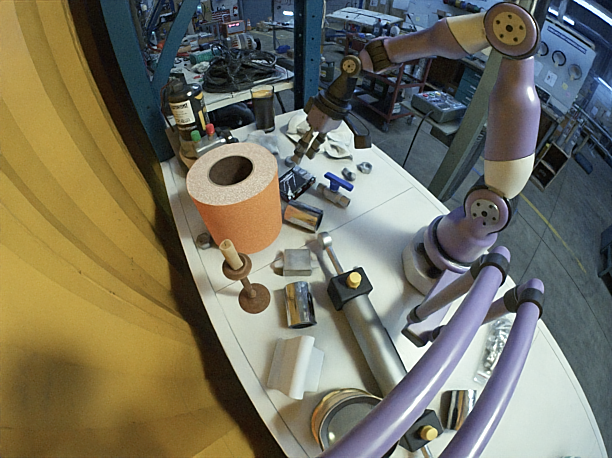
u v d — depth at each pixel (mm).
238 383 739
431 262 391
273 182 368
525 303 119
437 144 2332
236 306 399
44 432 61
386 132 2383
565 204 1976
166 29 3570
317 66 689
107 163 474
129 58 359
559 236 1666
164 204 1020
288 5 2670
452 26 170
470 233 296
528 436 223
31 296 112
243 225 380
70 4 224
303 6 547
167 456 161
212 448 246
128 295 296
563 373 281
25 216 122
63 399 105
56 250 163
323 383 330
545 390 272
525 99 155
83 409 121
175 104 403
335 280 369
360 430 70
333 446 67
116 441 126
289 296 371
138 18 444
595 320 1098
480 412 73
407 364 344
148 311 340
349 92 351
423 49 224
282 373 318
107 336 211
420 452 254
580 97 2349
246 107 1392
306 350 285
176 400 307
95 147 413
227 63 734
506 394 75
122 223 412
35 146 176
